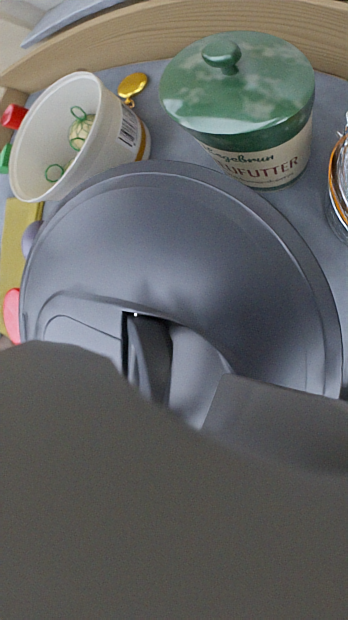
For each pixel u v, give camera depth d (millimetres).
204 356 138
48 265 171
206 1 90
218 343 118
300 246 99
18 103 356
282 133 104
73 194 155
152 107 245
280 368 108
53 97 203
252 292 109
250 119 97
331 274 199
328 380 101
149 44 186
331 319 97
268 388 67
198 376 142
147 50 201
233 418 78
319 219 194
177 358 147
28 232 306
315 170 184
